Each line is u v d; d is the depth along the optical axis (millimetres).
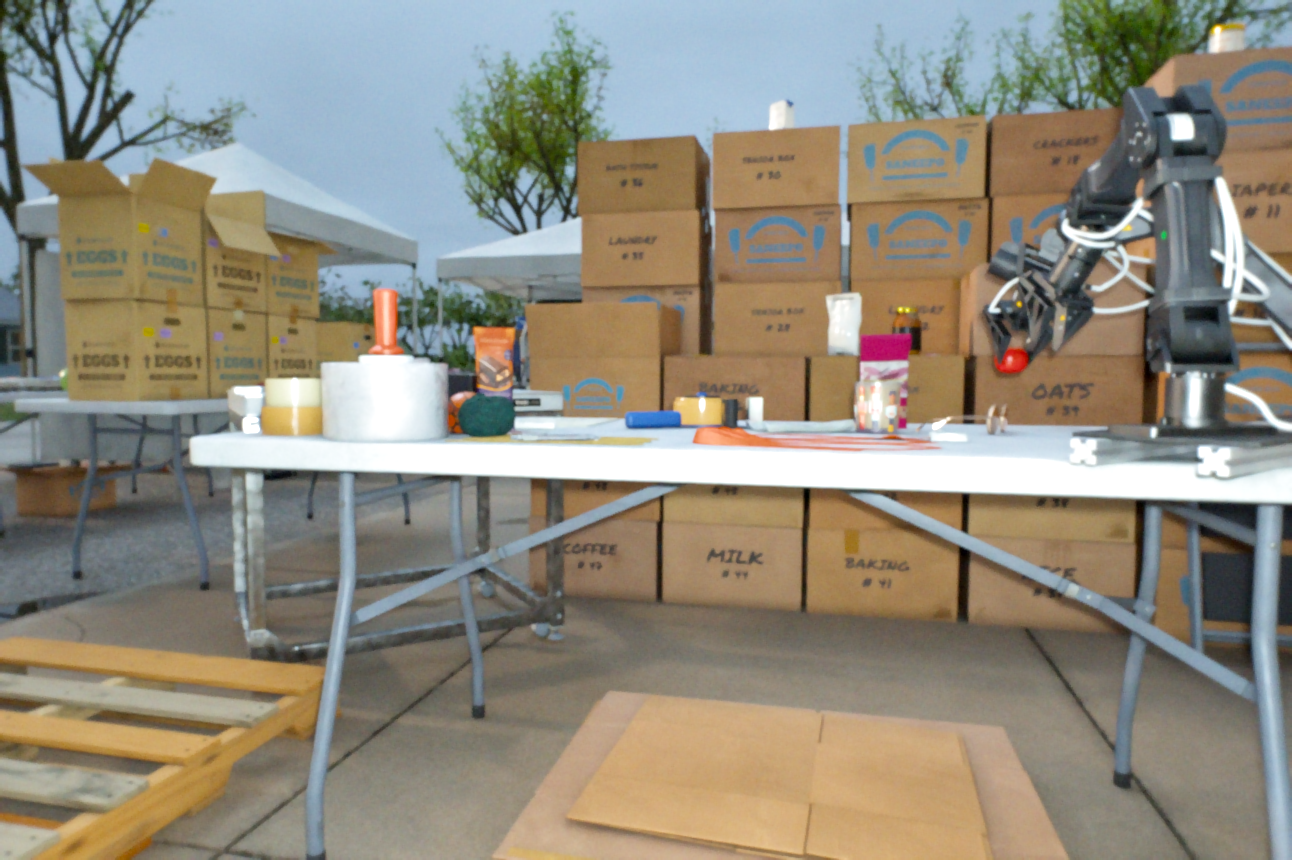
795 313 3258
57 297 6995
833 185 3204
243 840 1470
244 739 1682
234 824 1522
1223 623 2536
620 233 3406
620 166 3400
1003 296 2686
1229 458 845
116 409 2989
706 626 2730
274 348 3675
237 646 2514
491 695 2137
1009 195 3067
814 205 3231
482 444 1221
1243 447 868
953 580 2778
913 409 2772
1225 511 2406
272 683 1898
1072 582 1372
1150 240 2666
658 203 3373
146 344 3000
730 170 3288
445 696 2129
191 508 3160
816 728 1723
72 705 1801
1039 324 1379
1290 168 2416
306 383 1399
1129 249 2857
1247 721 1992
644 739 1667
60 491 4744
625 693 1954
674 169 3347
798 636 2629
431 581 1560
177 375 3137
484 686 2199
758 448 1171
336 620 1432
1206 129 1008
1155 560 1526
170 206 3087
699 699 1920
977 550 1410
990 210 3121
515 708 2054
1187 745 1861
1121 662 2400
